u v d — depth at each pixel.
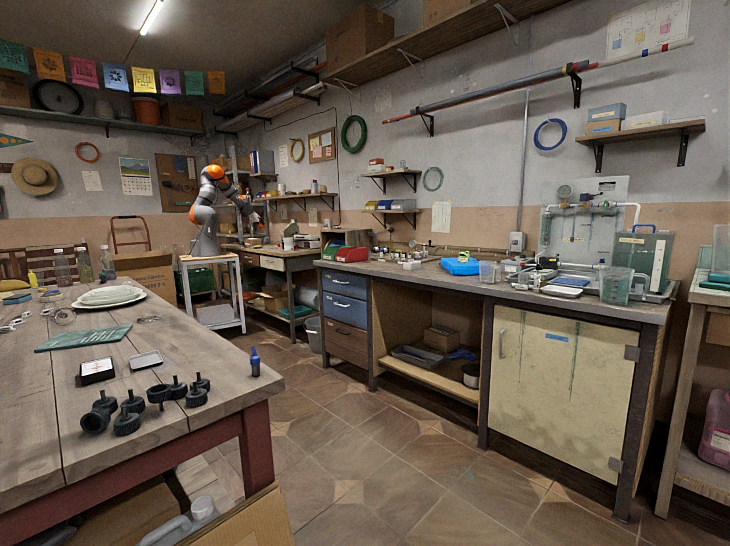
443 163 2.241
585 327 1.207
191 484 1.180
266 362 2.579
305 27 2.705
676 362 1.537
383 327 2.091
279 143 3.619
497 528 1.203
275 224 3.940
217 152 4.539
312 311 3.178
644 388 1.108
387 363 2.033
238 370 0.820
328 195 3.023
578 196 1.546
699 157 1.384
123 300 1.413
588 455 1.265
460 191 2.184
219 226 4.681
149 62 3.252
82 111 3.538
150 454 0.645
